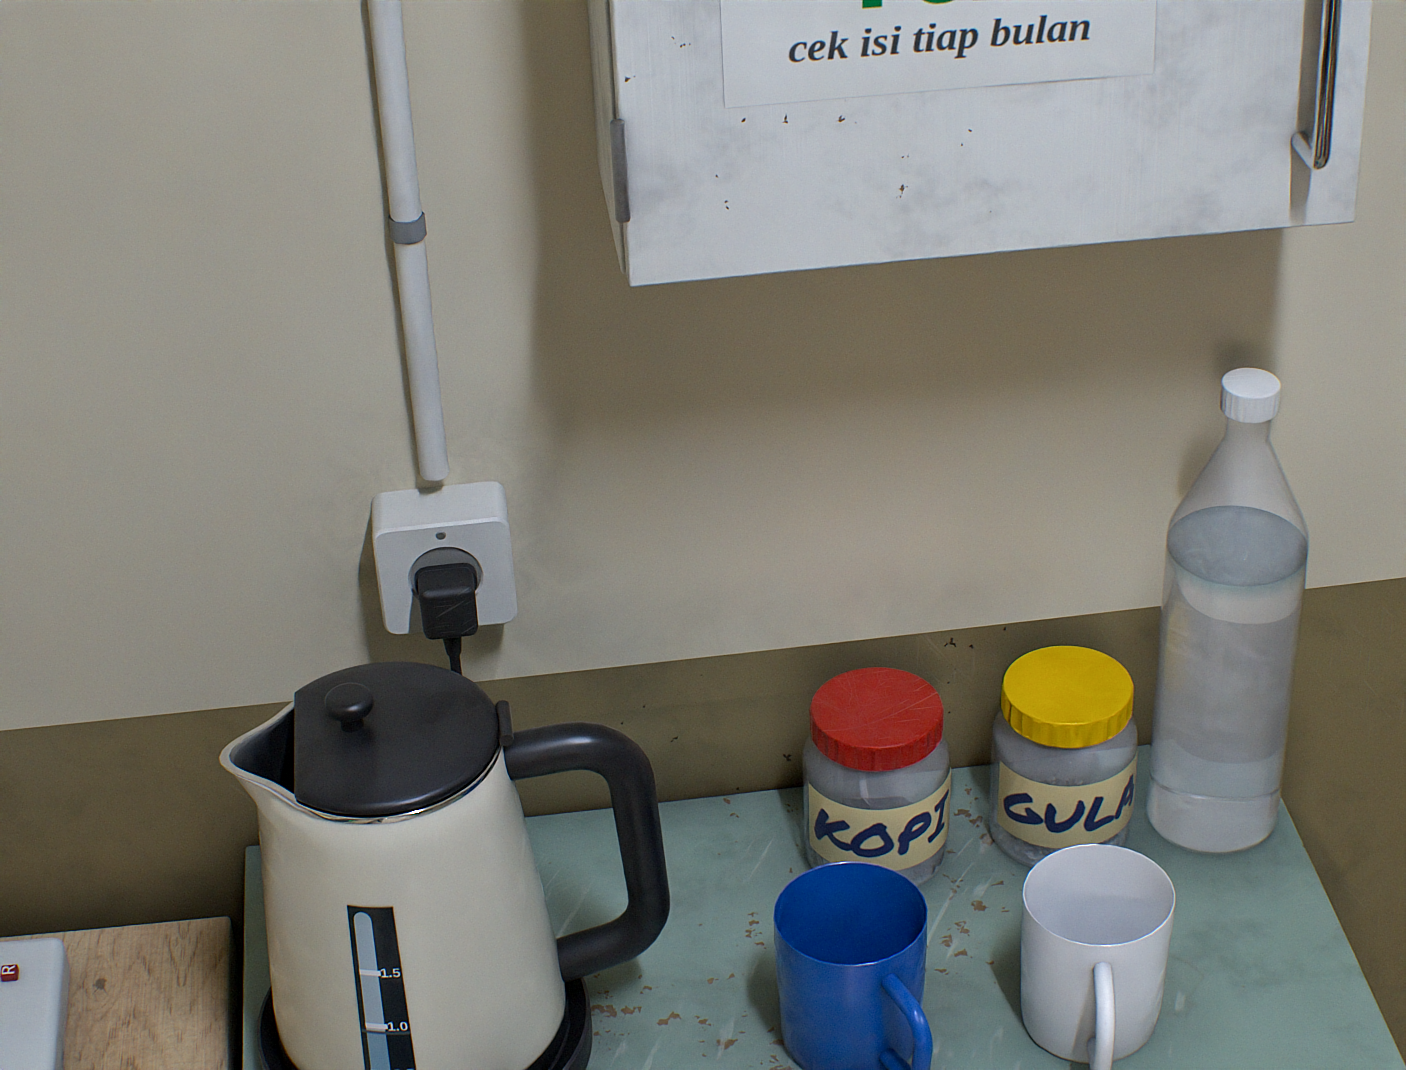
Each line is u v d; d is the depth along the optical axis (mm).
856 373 1410
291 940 1281
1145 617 1528
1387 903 1689
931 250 1212
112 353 1345
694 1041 1381
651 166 1170
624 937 1348
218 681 1469
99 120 1272
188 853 1536
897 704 1443
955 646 1522
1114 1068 1348
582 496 1432
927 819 1446
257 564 1429
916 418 1431
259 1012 1411
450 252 1339
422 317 1339
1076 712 1429
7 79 1253
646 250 1193
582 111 1305
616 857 1510
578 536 1446
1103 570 1505
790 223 1195
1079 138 1189
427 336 1346
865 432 1432
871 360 1407
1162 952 1324
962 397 1427
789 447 1431
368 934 1250
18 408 1356
